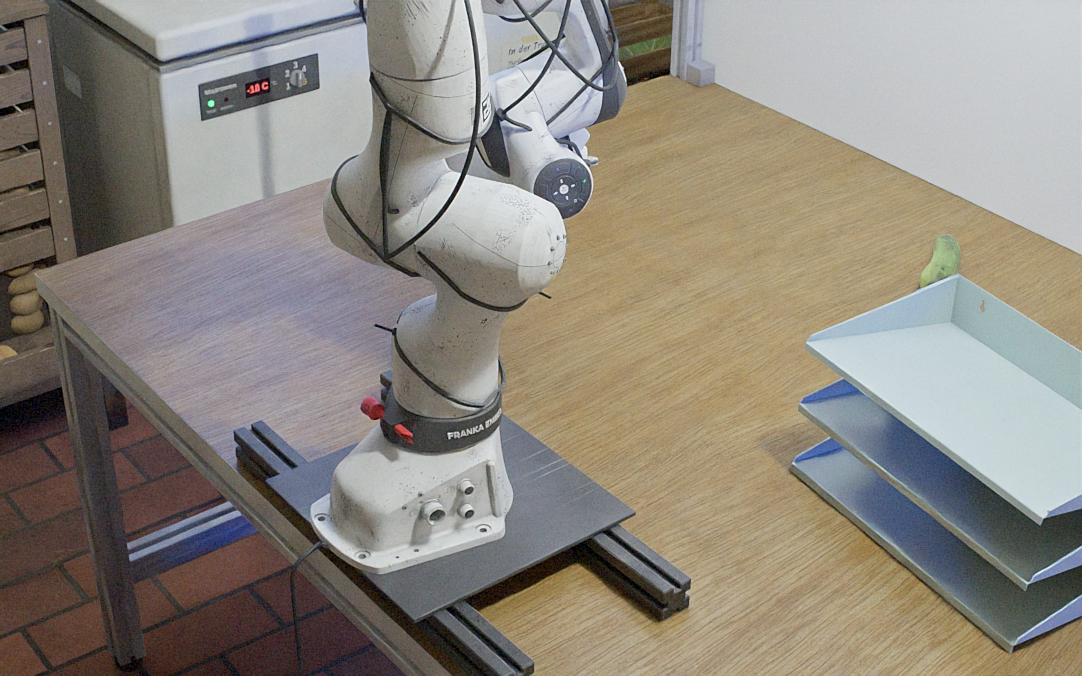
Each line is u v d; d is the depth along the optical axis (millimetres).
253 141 3040
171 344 2135
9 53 2941
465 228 1548
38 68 2988
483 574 1677
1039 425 1738
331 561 1761
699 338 2174
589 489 1806
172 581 2865
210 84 2921
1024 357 1856
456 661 1622
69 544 2944
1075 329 2214
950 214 2505
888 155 2654
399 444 1686
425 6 1418
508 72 1819
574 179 1801
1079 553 1625
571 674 1617
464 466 1693
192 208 3017
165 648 2714
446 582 1664
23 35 2943
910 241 2425
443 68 1452
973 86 2464
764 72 2823
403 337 1645
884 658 1642
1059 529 1695
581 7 1725
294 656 2708
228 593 2842
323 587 1828
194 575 2881
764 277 2320
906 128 2603
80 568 2886
